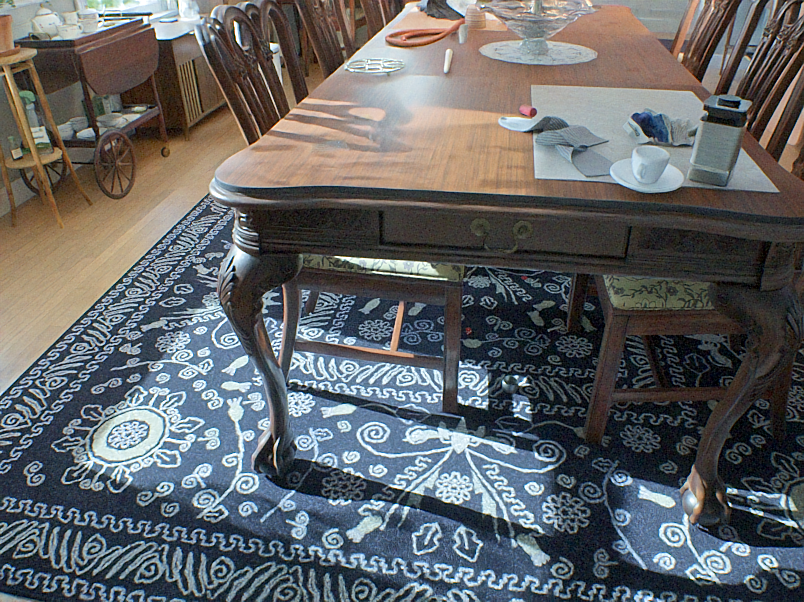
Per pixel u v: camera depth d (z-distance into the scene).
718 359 1.856
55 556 1.317
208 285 2.270
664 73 1.741
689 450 1.551
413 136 1.285
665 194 1.020
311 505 1.434
